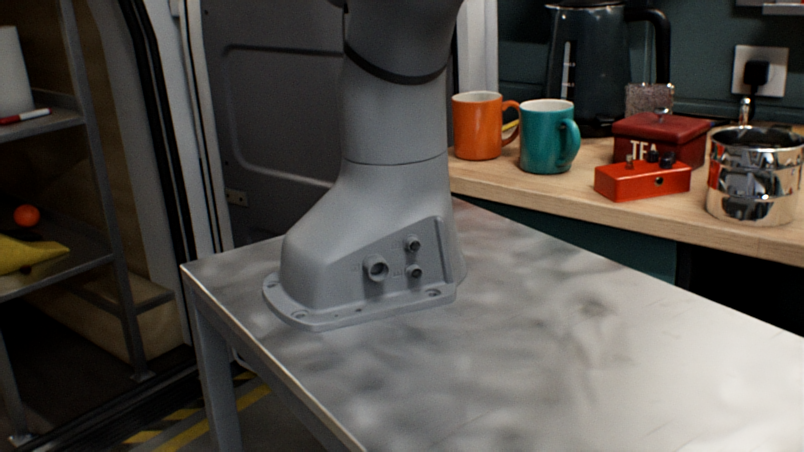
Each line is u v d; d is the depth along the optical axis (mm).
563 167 1073
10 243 1988
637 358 627
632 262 980
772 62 1242
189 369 2264
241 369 2307
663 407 563
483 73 1417
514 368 624
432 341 673
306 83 1671
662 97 1142
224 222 2062
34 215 2304
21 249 2012
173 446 1923
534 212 1060
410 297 736
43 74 2508
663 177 958
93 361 2348
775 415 546
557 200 995
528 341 663
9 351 2439
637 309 706
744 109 976
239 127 1882
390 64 673
